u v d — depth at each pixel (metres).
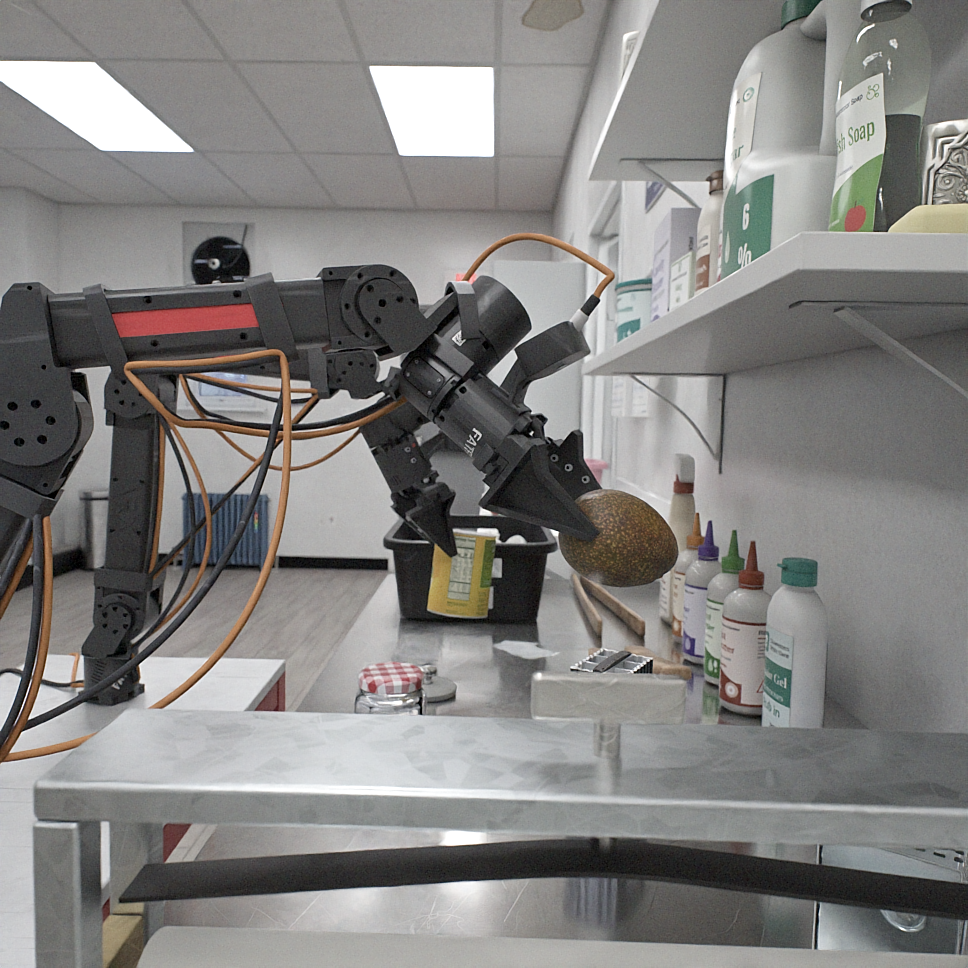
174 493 6.215
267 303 0.569
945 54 0.734
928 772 0.280
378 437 0.931
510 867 0.286
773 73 0.715
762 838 0.255
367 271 0.588
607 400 3.560
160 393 0.912
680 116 1.184
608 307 3.528
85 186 5.561
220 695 0.971
